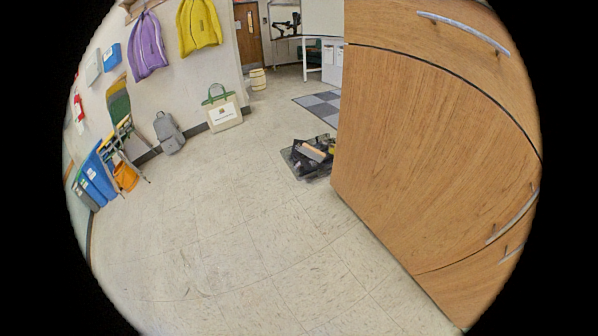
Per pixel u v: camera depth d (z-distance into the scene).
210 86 1.127
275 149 1.080
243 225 0.660
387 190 0.387
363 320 0.294
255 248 0.575
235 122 1.347
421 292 0.308
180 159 1.051
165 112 0.996
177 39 0.686
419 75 0.193
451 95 0.150
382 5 0.163
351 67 0.333
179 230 0.592
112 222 0.426
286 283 0.458
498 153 0.082
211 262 0.496
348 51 0.313
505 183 0.066
